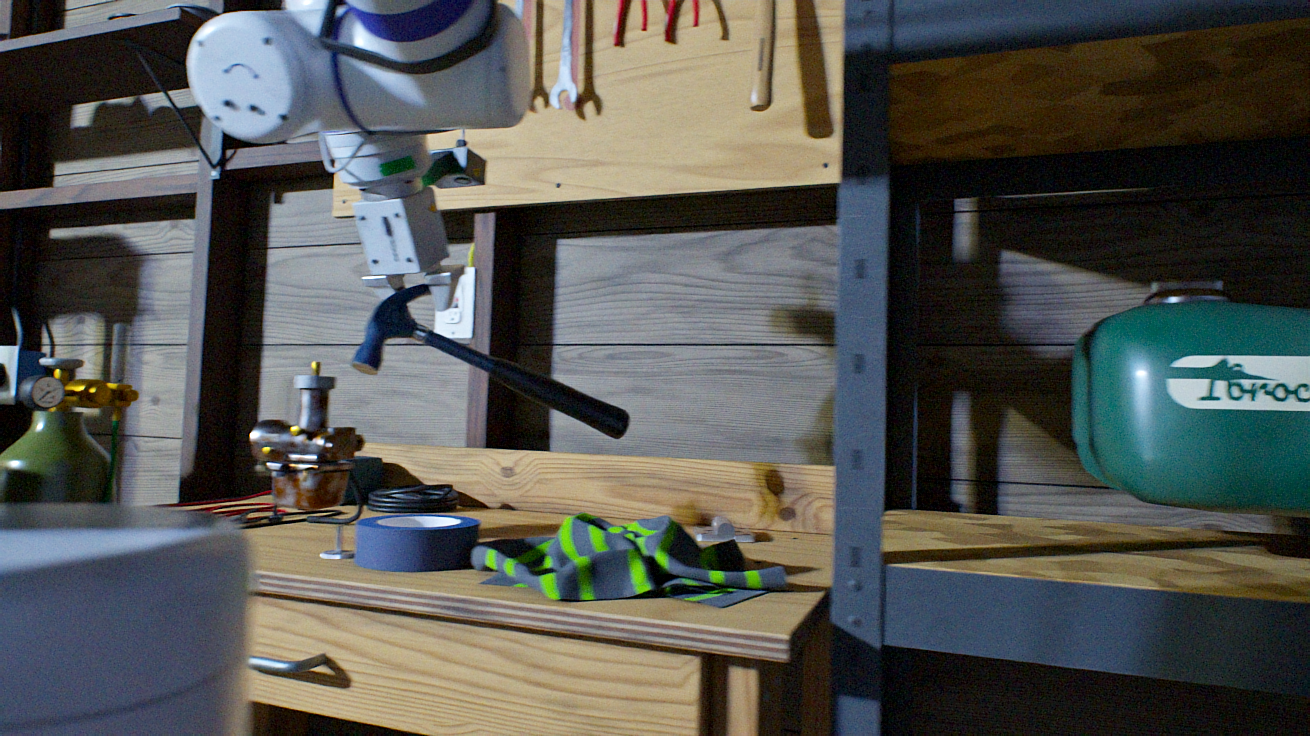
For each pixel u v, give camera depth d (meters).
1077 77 0.803
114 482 1.410
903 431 1.077
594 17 1.274
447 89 0.663
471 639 0.693
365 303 1.525
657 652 0.636
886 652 1.067
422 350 1.475
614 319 1.349
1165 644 0.582
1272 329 0.663
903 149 1.030
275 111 0.661
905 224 1.092
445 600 0.680
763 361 1.259
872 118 0.673
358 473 1.268
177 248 1.699
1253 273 1.046
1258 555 0.759
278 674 0.761
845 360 0.669
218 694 0.253
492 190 1.318
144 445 1.696
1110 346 0.719
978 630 0.625
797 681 1.211
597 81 1.265
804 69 1.154
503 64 0.663
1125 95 0.842
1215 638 0.572
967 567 0.647
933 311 1.178
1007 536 0.835
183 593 0.237
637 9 1.249
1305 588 0.603
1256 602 0.565
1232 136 0.950
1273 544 0.837
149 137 1.747
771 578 0.720
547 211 1.404
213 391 1.563
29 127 1.820
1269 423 0.644
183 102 1.719
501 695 0.680
